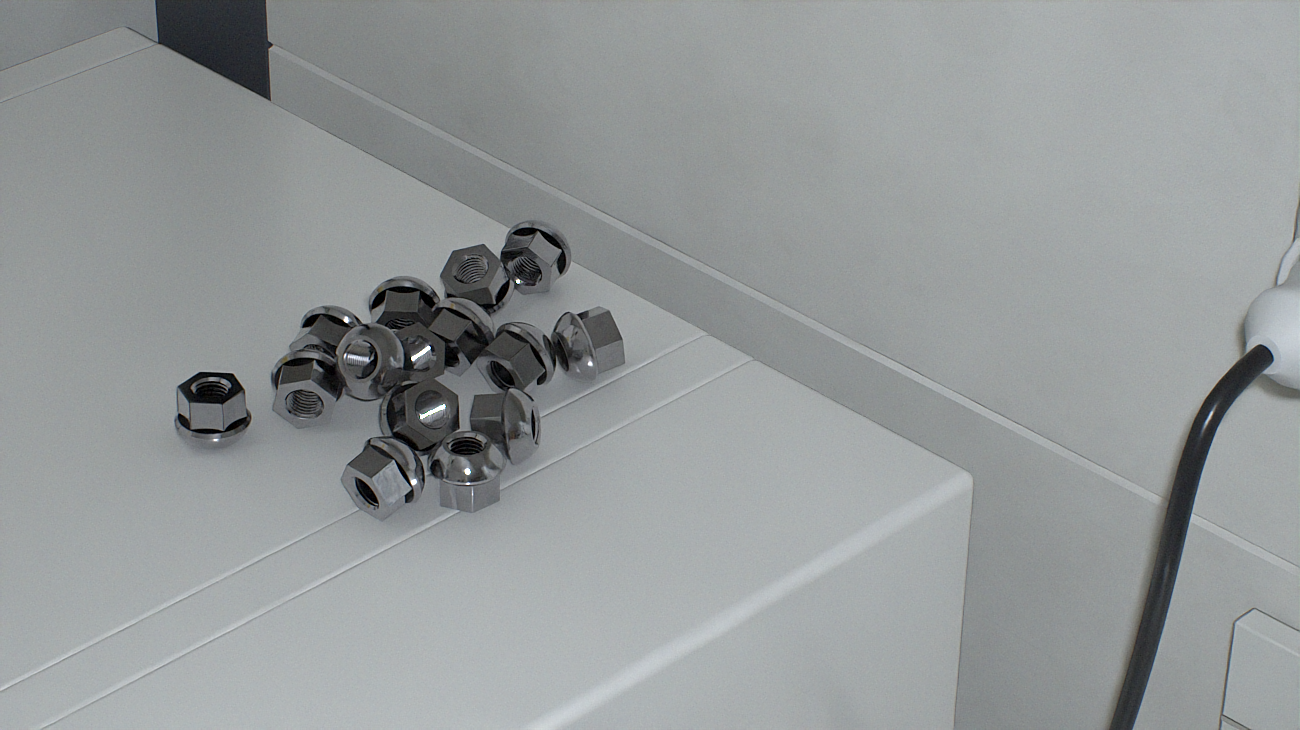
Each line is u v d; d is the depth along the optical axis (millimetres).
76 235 1163
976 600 1197
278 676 945
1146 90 1048
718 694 984
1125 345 1096
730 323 1241
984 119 1105
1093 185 1079
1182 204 1054
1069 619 1165
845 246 1178
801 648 1008
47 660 950
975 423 1163
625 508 1022
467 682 944
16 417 1061
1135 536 1125
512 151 1300
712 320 1248
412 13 1315
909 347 1173
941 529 1039
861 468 1043
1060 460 1138
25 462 1038
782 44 1164
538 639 962
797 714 1021
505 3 1269
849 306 1189
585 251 1290
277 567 991
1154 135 1052
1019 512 1163
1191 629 1122
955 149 1120
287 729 924
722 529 1013
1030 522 1161
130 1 1436
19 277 1137
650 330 1114
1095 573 1146
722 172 1213
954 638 1072
